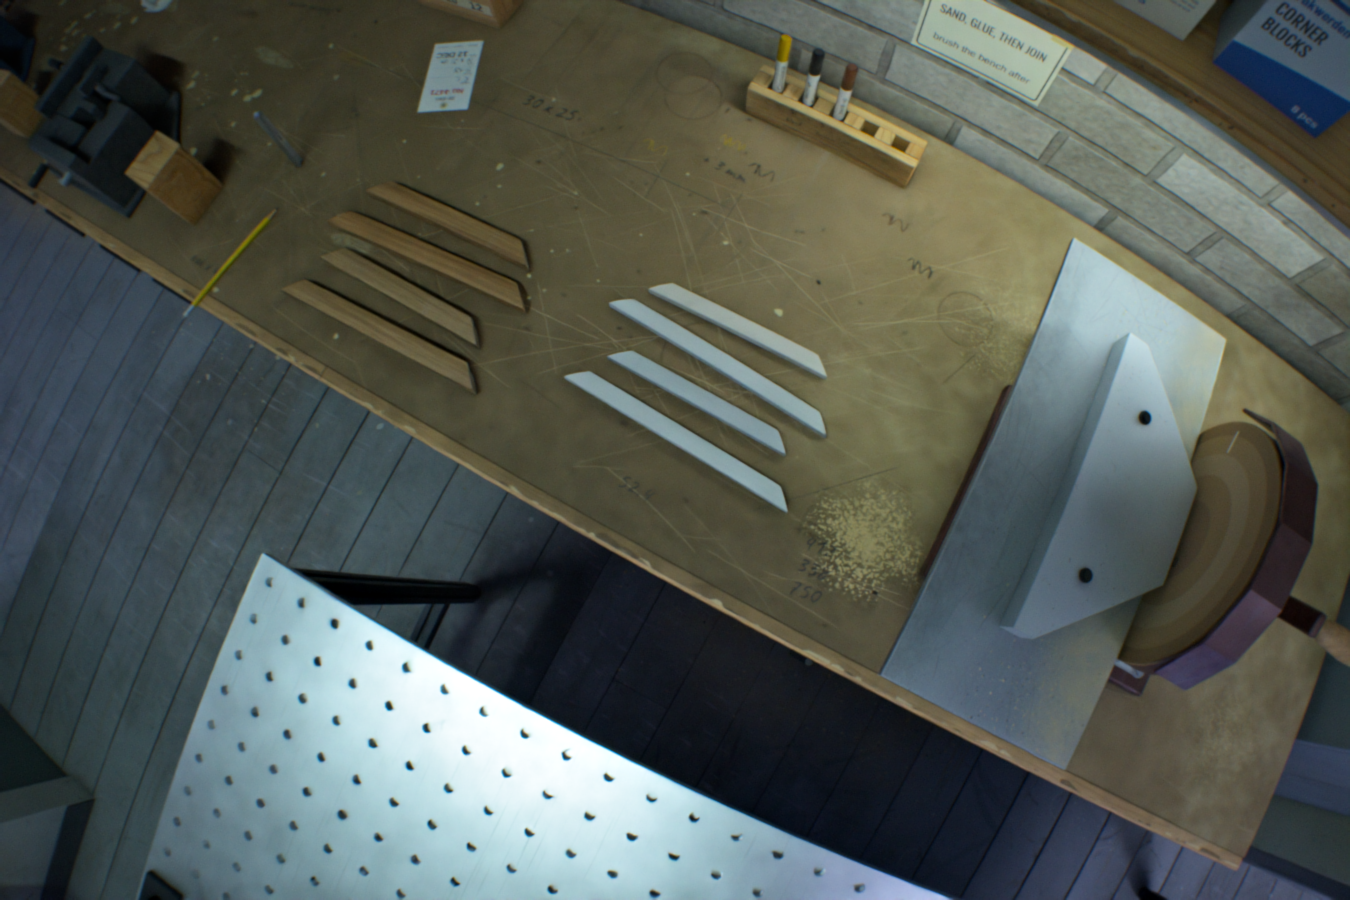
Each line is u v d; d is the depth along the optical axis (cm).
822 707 156.4
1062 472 61.0
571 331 78.7
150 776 151.7
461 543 161.2
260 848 72.6
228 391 166.4
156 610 158.1
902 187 81.4
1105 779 71.8
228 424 165.1
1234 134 43.6
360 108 83.4
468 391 77.7
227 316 79.1
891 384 78.0
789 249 80.2
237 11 86.8
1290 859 116.1
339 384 77.8
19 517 161.1
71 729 152.8
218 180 80.4
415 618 158.7
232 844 72.6
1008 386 76.1
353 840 73.1
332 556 160.5
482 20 84.3
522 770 74.6
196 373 167.1
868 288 79.6
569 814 74.0
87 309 170.2
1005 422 61.6
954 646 58.8
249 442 164.4
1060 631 59.0
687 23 85.8
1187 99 43.7
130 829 149.4
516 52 84.4
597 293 79.4
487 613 159.0
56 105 72.1
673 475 76.5
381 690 75.7
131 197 80.7
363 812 73.6
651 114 82.9
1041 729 57.7
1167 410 58.8
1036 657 58.6
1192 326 63.2
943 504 76.2
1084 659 58.6
